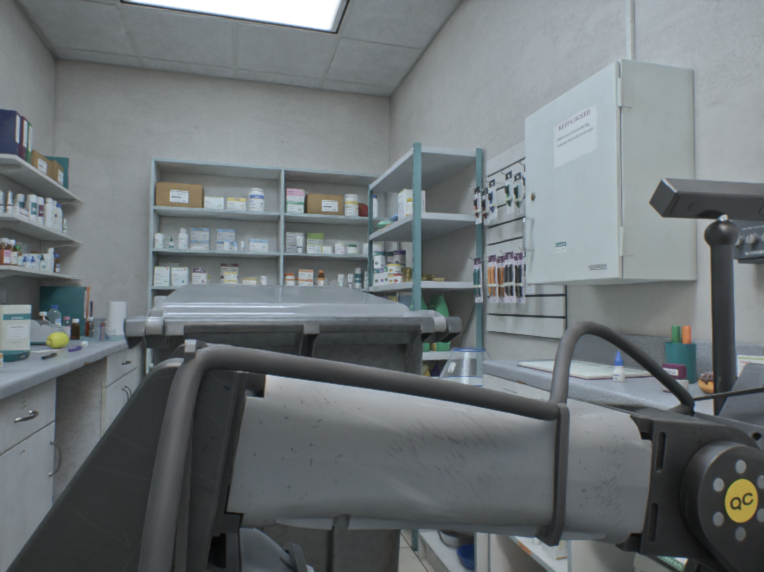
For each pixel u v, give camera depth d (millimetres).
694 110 1334
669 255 1295
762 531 222
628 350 297
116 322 3198
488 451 200
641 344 1466
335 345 1369
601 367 1438
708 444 226
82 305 3136
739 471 220
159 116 3595
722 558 219
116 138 3517
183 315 1363
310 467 179
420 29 3038
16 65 2834
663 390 1099
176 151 3616
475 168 2566
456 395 179
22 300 2966
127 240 3510
